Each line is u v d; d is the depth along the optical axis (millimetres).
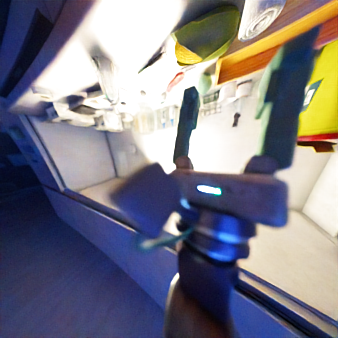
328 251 425
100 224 736
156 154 990
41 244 1488
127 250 631
